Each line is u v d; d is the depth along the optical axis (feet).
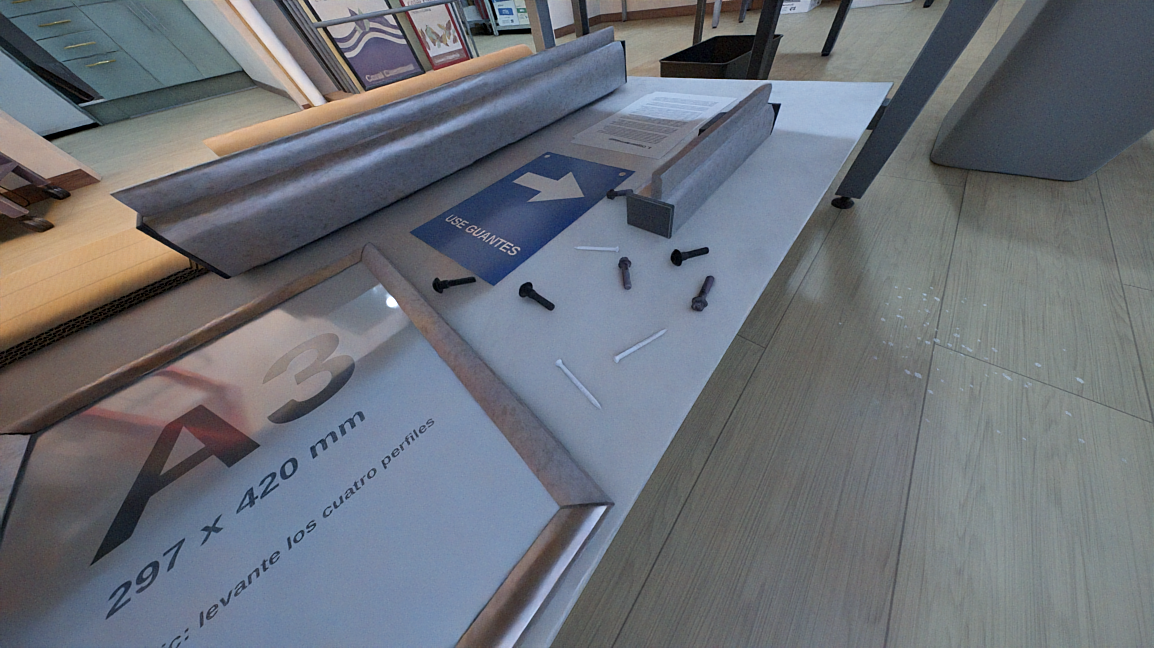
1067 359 1.276
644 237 1.074
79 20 8.116
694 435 1.258
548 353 0.790
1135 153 2.083
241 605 0.522
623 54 2.215
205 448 0.731
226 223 1.109
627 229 1.122
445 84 1.527
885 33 4.838
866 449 1.151
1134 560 0.891
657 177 0.928
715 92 2.026
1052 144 1.921
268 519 0.606
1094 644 0.804
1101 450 1.066
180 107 9.627
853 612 0.891
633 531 1.075
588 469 0.591
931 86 1.522
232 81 10.413
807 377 1.361
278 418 0.759
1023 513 0.986
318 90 6.076
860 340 1.448
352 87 6.364
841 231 1.974
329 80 6.498
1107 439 1.084
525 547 0.517
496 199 1.419
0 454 0.769
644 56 6.369
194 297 1.187
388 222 1.408
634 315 0.838
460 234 1.249
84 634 0.525
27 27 7.667
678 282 0.901
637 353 0.753
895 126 1.690
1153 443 1.060
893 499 1.046
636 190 1.248
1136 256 1.557
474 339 0.858
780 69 4.444
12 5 7.418
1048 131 1.898
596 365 0.746
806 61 4.508
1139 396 1.157
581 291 0.932
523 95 1.754
